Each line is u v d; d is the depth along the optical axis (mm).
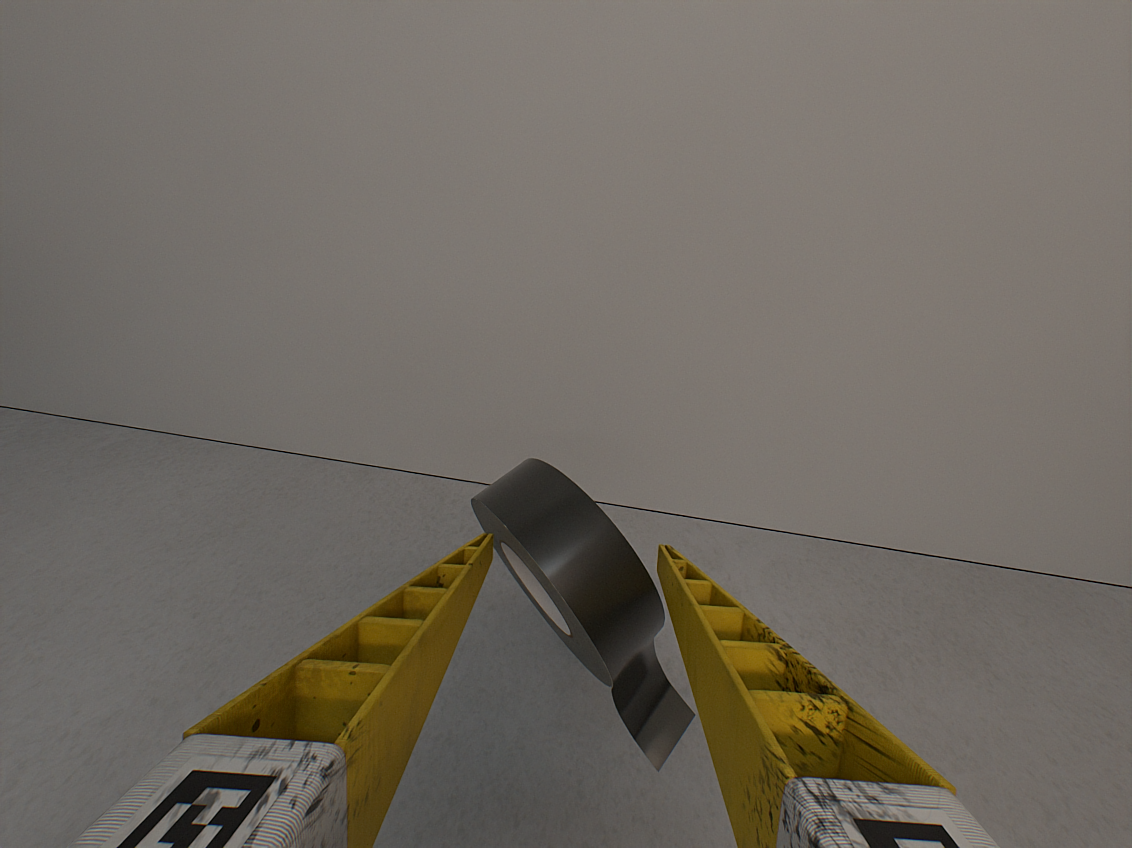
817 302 300
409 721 80
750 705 69
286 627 327
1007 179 242
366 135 287
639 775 261
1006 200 248
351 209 319
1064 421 319
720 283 304
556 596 129
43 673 291
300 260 352
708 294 310
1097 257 256
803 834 51
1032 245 258
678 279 307
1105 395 303
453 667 309
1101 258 256
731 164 261
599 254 307
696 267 300
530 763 263
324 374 422
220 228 347
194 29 268
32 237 386
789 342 320
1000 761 277
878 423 347
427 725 277
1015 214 251
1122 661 340
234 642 315
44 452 483
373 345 390
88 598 338
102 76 294
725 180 266
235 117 295
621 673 138
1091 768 277
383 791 70
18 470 456
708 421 375
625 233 295
